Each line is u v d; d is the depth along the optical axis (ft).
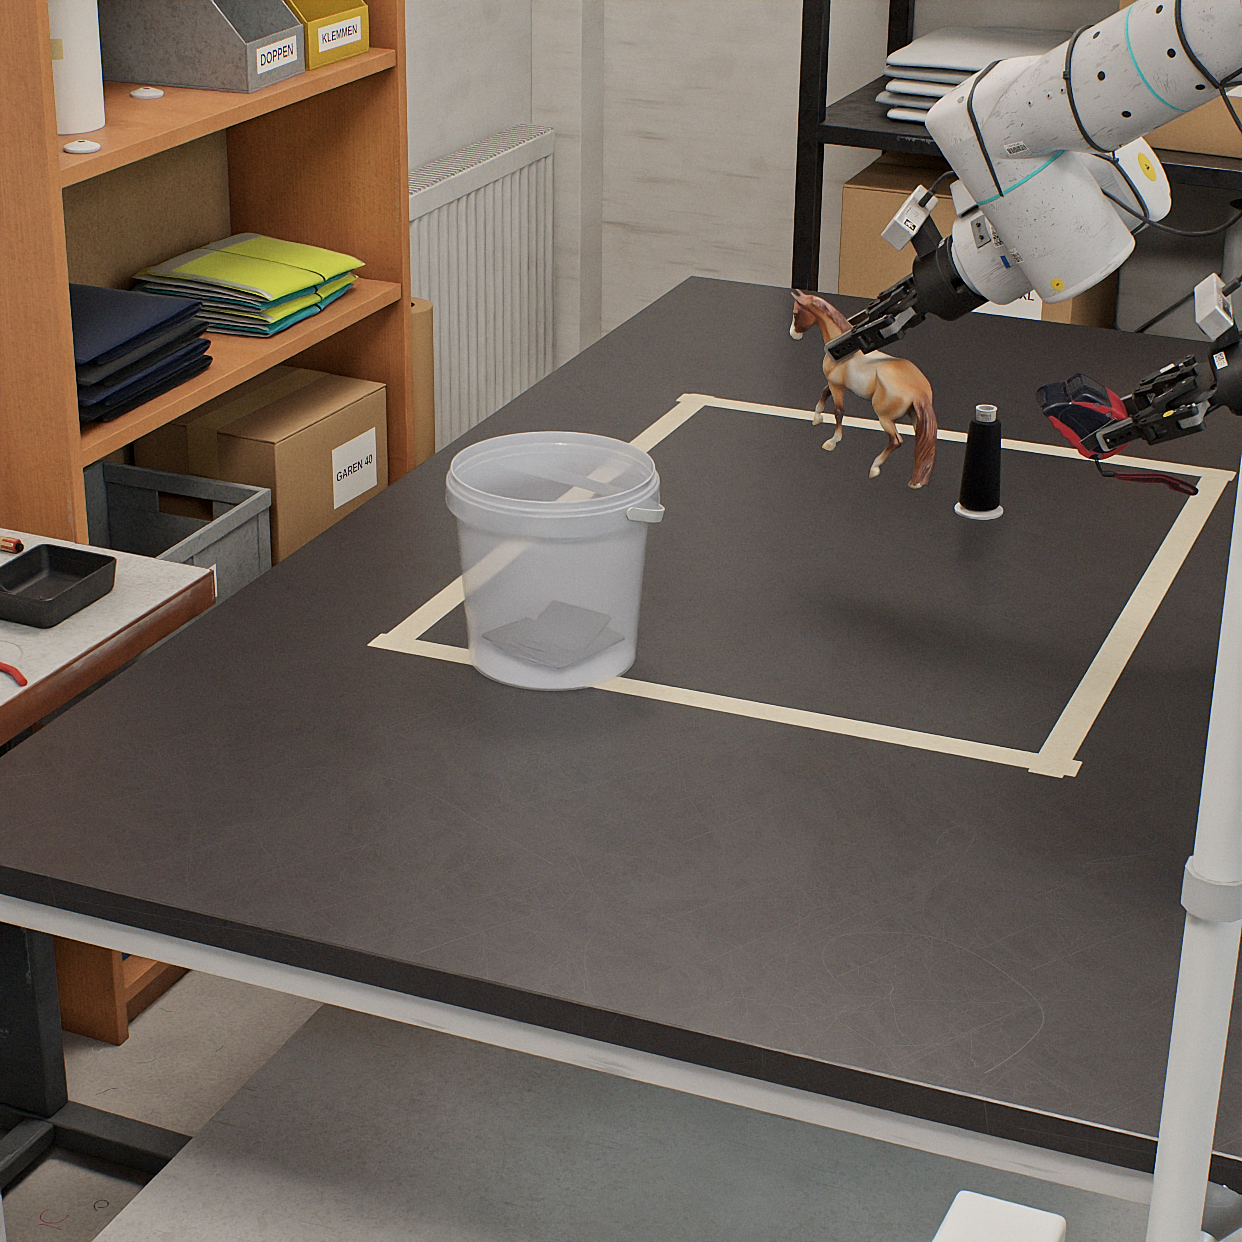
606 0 14.626
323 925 6.511
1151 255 13.857
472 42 13.887
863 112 12.945
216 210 11.686
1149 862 6.876
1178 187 13.655
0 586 8.427
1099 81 6.905
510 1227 8.147
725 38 14.411
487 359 14.071
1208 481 9.646
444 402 13.655
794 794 7.220
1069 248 7.306
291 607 8.411
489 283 13.900
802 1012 6.160
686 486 9.518
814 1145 8.584
